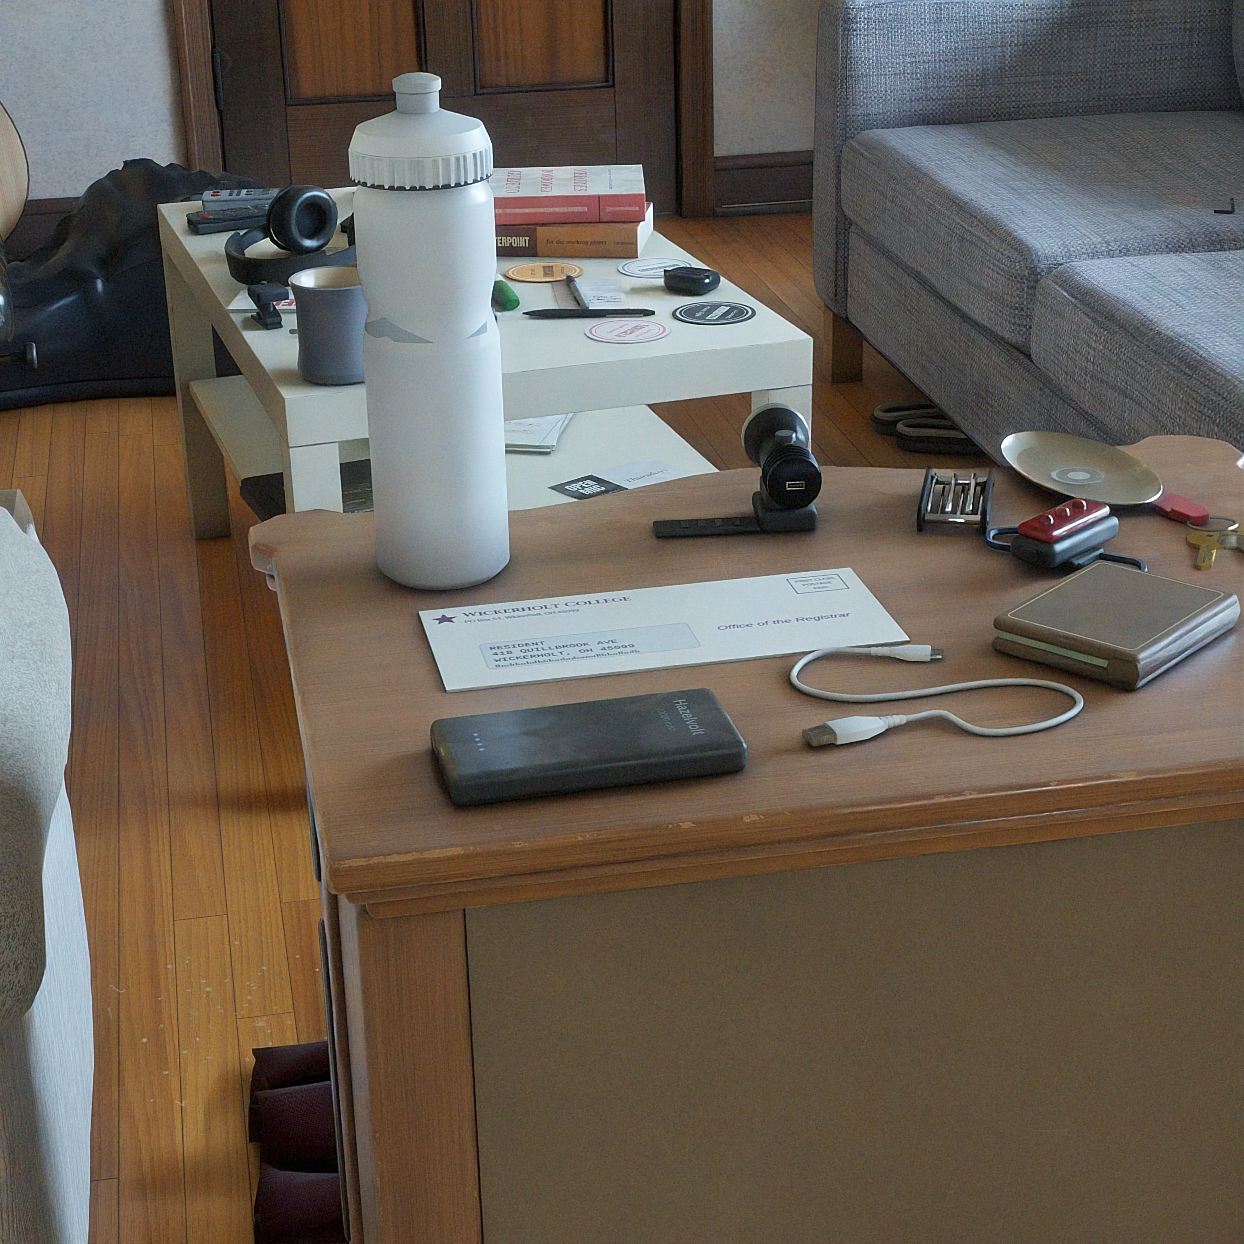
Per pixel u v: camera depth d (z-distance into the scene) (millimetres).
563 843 1039
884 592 1288
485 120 4748
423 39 4668
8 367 3737
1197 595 1224
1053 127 3489
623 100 4787
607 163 4829
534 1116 1130
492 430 1282
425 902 1056
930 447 3474
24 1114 1345
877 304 3495
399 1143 1116
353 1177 1529
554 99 4759
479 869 1035
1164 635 1178
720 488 1448
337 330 2304
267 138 4677
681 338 2455
